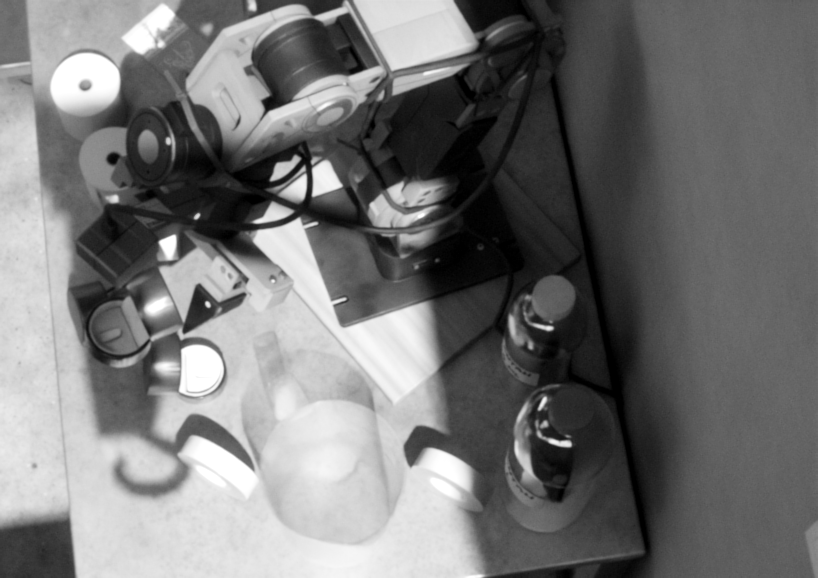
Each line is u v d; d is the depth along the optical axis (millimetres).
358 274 1644
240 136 1254
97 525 1580
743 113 1090
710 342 1261
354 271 1645
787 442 1092
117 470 1599
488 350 1645
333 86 1245
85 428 1612
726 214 1166
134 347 1425
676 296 1351
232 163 1258
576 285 1669
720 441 1270
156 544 1575
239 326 1649
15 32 2498
